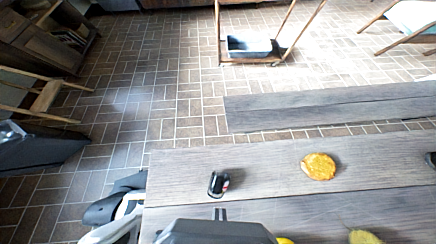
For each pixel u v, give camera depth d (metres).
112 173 0.995
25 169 0.826
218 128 1.153
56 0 1.346
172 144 1.092
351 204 0.305
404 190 0.316
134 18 2.046
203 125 1.169
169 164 0.354
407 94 0.790
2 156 0.677
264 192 0.319
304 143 0.374
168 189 0.326
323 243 0.274
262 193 0.318
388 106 0.753
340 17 1.957
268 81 1.396
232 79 1.418
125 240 0.377
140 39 1.786
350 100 0.777
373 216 0.294
